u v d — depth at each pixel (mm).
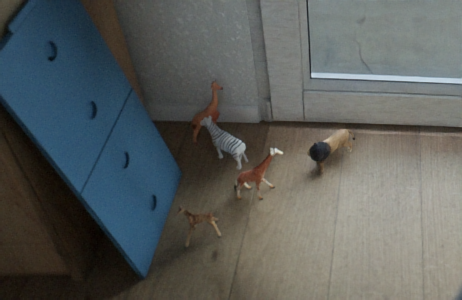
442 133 1581
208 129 1434
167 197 1354
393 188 1444
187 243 1295
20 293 1215
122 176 1185
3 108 941
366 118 1540
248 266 1279
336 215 1382
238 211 1371
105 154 1135
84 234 1225
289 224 1355
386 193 1432
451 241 1355
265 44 1369
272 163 1471
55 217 1112
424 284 1278
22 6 974
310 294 1245
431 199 1430
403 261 1311
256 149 1499
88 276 1245
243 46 1398
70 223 1167
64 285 1230
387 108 1517
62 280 1237
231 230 1336
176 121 1546
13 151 977
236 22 1351
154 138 1314
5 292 1214
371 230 1359
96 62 1129
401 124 1559
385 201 1416
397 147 1535
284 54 1390
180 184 1412
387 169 1483
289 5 1297
